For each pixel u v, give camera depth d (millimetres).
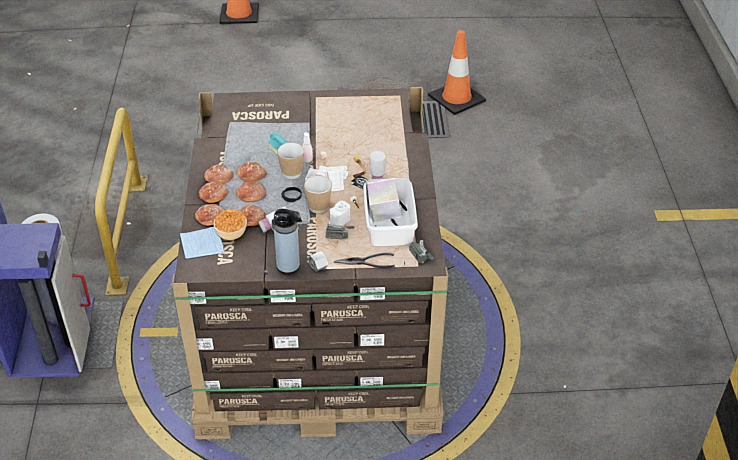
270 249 3689
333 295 3623
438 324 3750
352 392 4010
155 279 4828
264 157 4070
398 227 3628
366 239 3727
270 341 3862
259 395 4005
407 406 4095
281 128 4209
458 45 5633
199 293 3611
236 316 3700
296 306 3665
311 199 3777
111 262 4660
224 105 4336
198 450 4109
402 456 4093
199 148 4120
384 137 4169
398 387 4010
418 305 3688
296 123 4234
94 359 4459
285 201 3875
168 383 4365
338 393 4011
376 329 3764
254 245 3704
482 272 4867
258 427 4198
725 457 3399
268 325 3738
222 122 4247
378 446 4130
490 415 4248
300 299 3649
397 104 4337
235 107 4325
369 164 4042
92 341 4536
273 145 4061
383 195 3728
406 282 3603
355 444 4137
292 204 3862
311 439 4155
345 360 3887
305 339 3798
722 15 6149
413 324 3759
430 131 5668
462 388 4350
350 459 4083
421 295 3660
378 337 3803
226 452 4104
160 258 4934
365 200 3736
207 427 4093
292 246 3501
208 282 3567
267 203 3850
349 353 3851
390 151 4102
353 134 4184
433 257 3615
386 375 3947
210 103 4440
